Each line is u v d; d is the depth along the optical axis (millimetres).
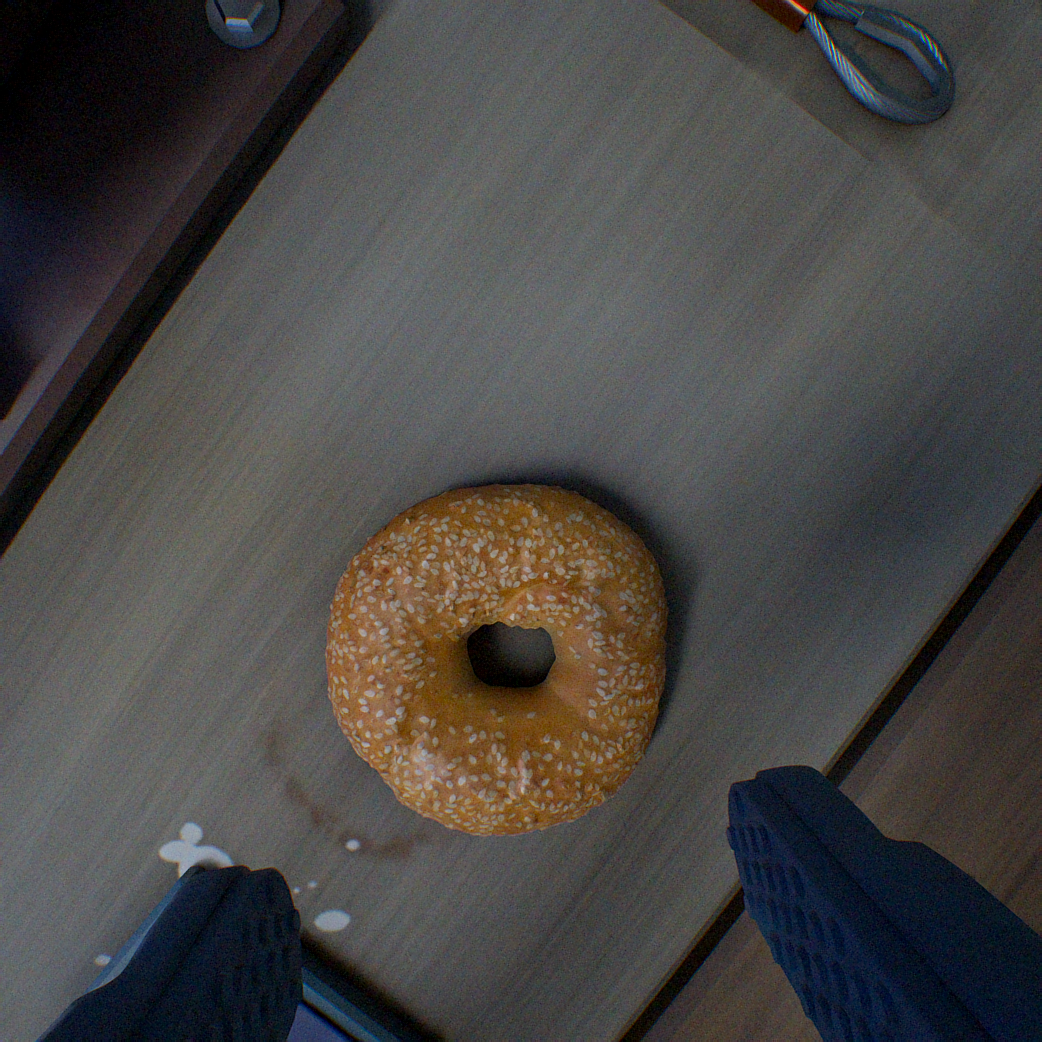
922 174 198
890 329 200
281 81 181
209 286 197
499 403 199
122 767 203
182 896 80
